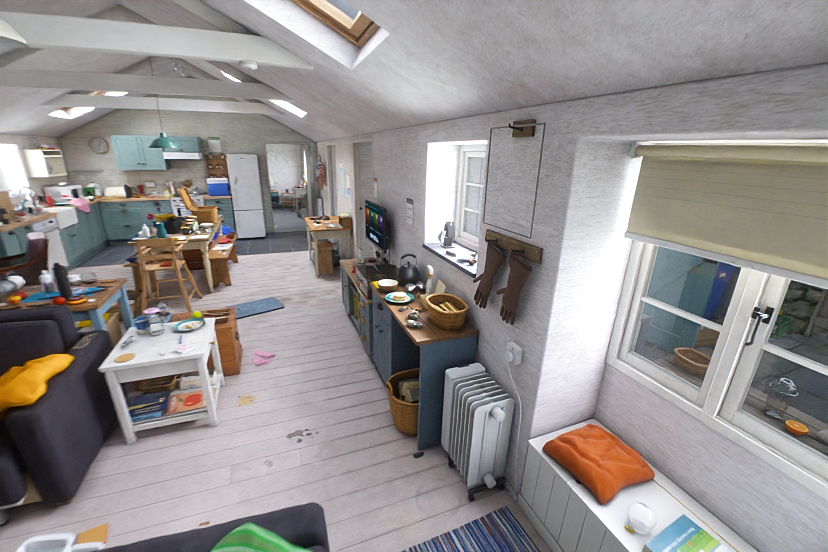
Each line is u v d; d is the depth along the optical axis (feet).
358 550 5.471
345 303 13.402
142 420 7.399
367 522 5.909
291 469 6.874
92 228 19.988
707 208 3.992
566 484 5.039
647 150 4.446
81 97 15.764
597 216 4.878
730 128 2.874
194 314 9.521
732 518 4.361
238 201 23.632
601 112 4.003
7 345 6.416
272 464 6.968
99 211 21.019
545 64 3.948
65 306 7.277
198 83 12.388
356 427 8.008
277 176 37.821
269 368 10.092
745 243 3.684
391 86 7.054
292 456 7.174
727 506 4.408
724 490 4.430
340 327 12.599
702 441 4.644
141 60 16.310
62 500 5.784
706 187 3.985
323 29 6.809
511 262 5.418
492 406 5.864
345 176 17.691
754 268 3.609
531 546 5.566
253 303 14.231
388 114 9.228
